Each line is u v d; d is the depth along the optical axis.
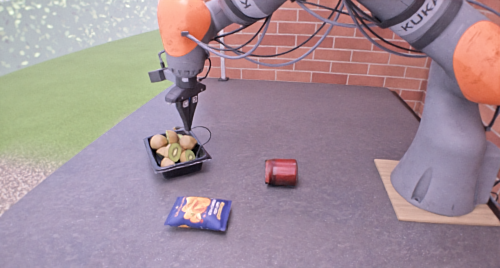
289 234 0.612
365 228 0.627
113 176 0.799
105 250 0.560
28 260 0.519
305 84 1.649
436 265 0.526
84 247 0.563
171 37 0.637
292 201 0.711
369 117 1.209
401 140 1.017
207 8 0.659
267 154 0.920
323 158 0.900
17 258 0.519
